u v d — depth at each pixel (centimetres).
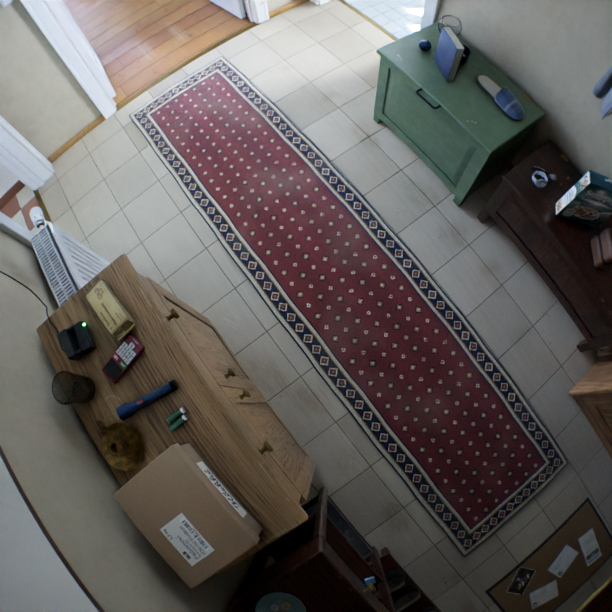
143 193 214.5
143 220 211.0
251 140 216.6
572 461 174.2
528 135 170.3
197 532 79.2
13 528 52.0
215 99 224.4
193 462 85.6
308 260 200.9
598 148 142.4
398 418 183.9
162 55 237.1
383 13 236.2
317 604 90.3
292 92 223.5
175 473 82.1
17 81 160.7
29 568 48.6
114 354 98.1
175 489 81.4
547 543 165.0
